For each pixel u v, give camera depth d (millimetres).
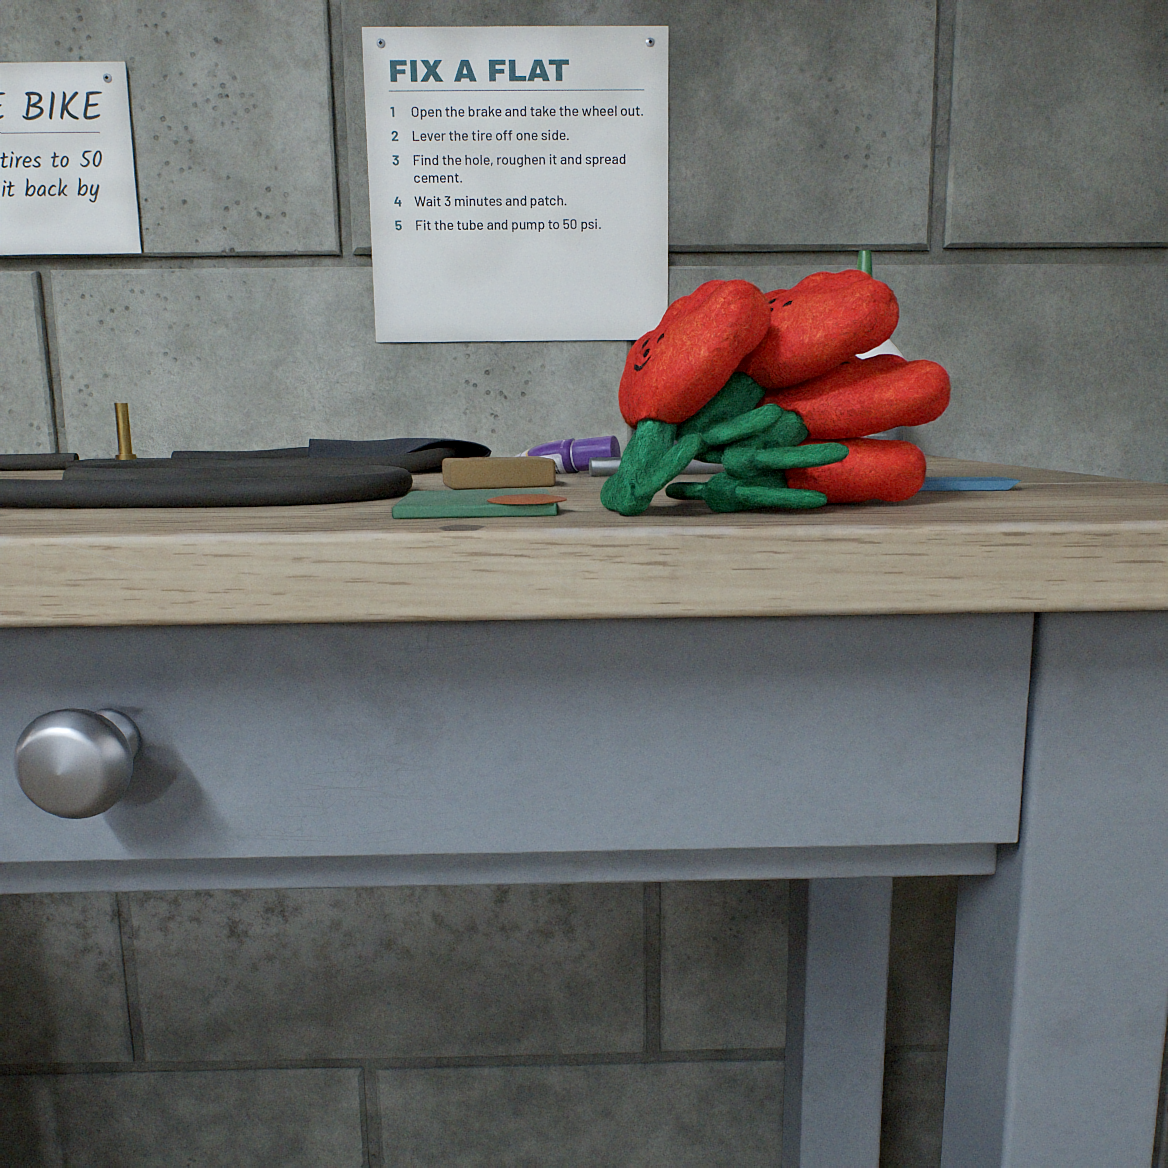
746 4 638
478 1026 762
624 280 664
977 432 690
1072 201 664
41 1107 766
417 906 744
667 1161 786
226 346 668
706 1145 785
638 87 643
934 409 301
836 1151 672
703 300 294
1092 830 329
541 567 269
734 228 661
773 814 326
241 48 636
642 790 324
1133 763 325
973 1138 377
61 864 344
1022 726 323
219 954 747
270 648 313
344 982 753
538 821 325
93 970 747
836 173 657
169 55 636
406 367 673
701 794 324
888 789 326
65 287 660
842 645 317
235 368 671
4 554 265
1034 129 655
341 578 268
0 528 282
